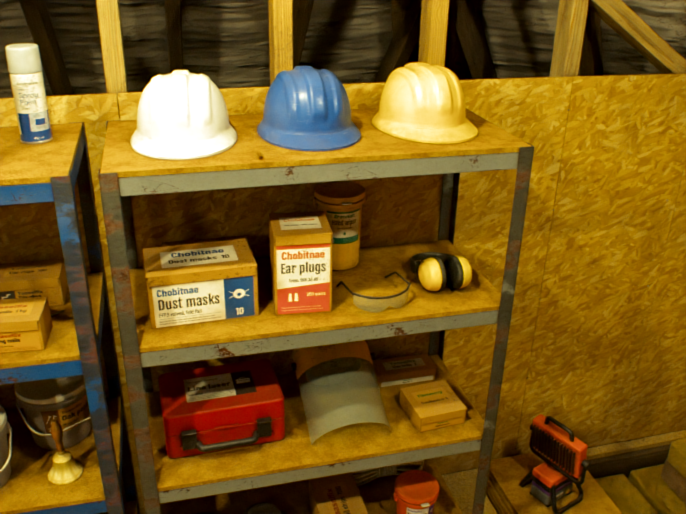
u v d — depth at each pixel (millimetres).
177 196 1790
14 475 1686
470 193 2001
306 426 1876
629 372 2467
